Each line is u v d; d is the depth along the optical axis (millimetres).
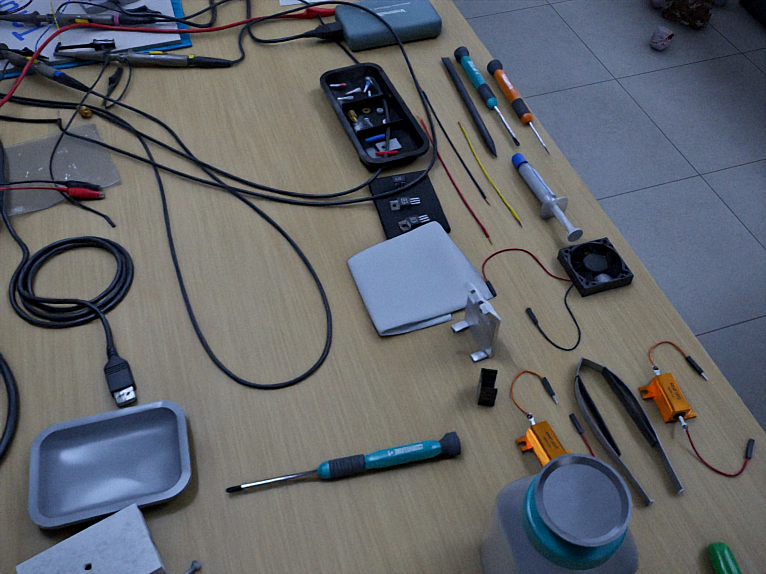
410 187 584
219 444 447
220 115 651
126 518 403
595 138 1788
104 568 386
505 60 1996
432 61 704
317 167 607
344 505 423
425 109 655
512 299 519
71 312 511
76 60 697
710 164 1728
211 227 563
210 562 402
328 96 644
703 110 1859
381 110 644
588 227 564
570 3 2183
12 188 557
